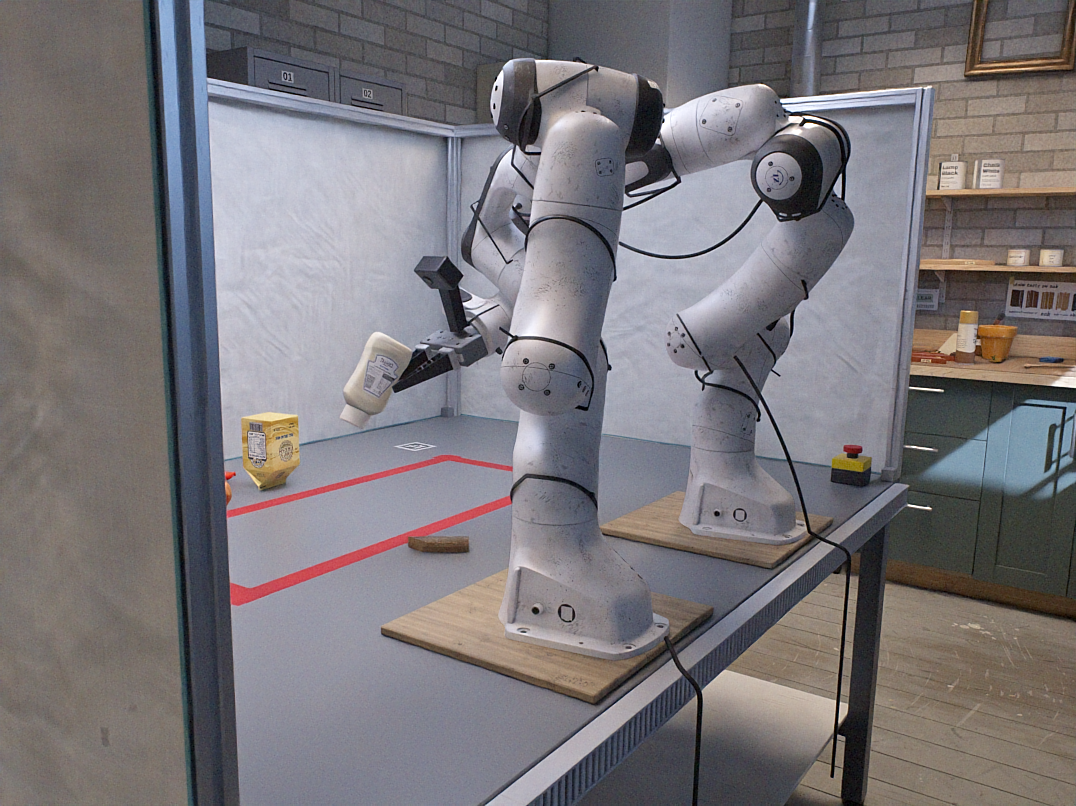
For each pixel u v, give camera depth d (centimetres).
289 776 84.8
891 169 198.9
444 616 119.8
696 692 105.0
